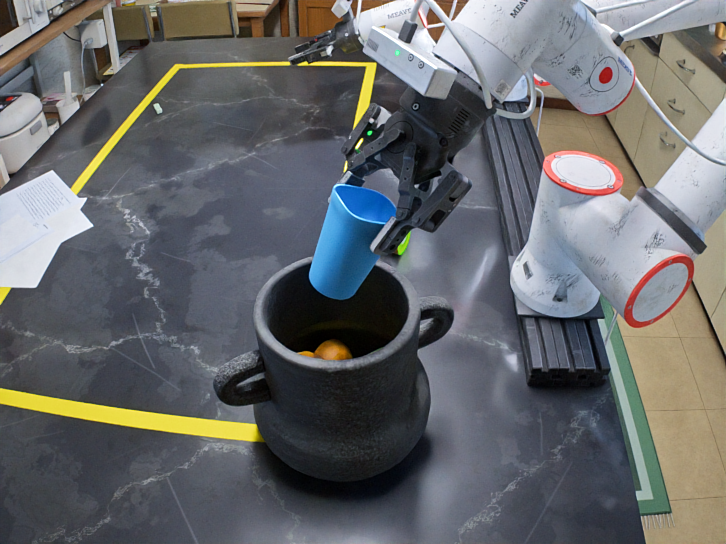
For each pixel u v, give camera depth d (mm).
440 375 841
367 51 483
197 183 1245
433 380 834
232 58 1860
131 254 1053
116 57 2179
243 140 1396
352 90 1629
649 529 1369
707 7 637
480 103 491
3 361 833
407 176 514
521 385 824
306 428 636
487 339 896
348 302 736
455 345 887
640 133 2599
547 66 517
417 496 688
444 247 1073
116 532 628
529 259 874
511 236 1034
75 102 1939
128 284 988
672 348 1890
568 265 825
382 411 631
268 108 1538
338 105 1549
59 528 622
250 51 1909
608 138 3115
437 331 721
